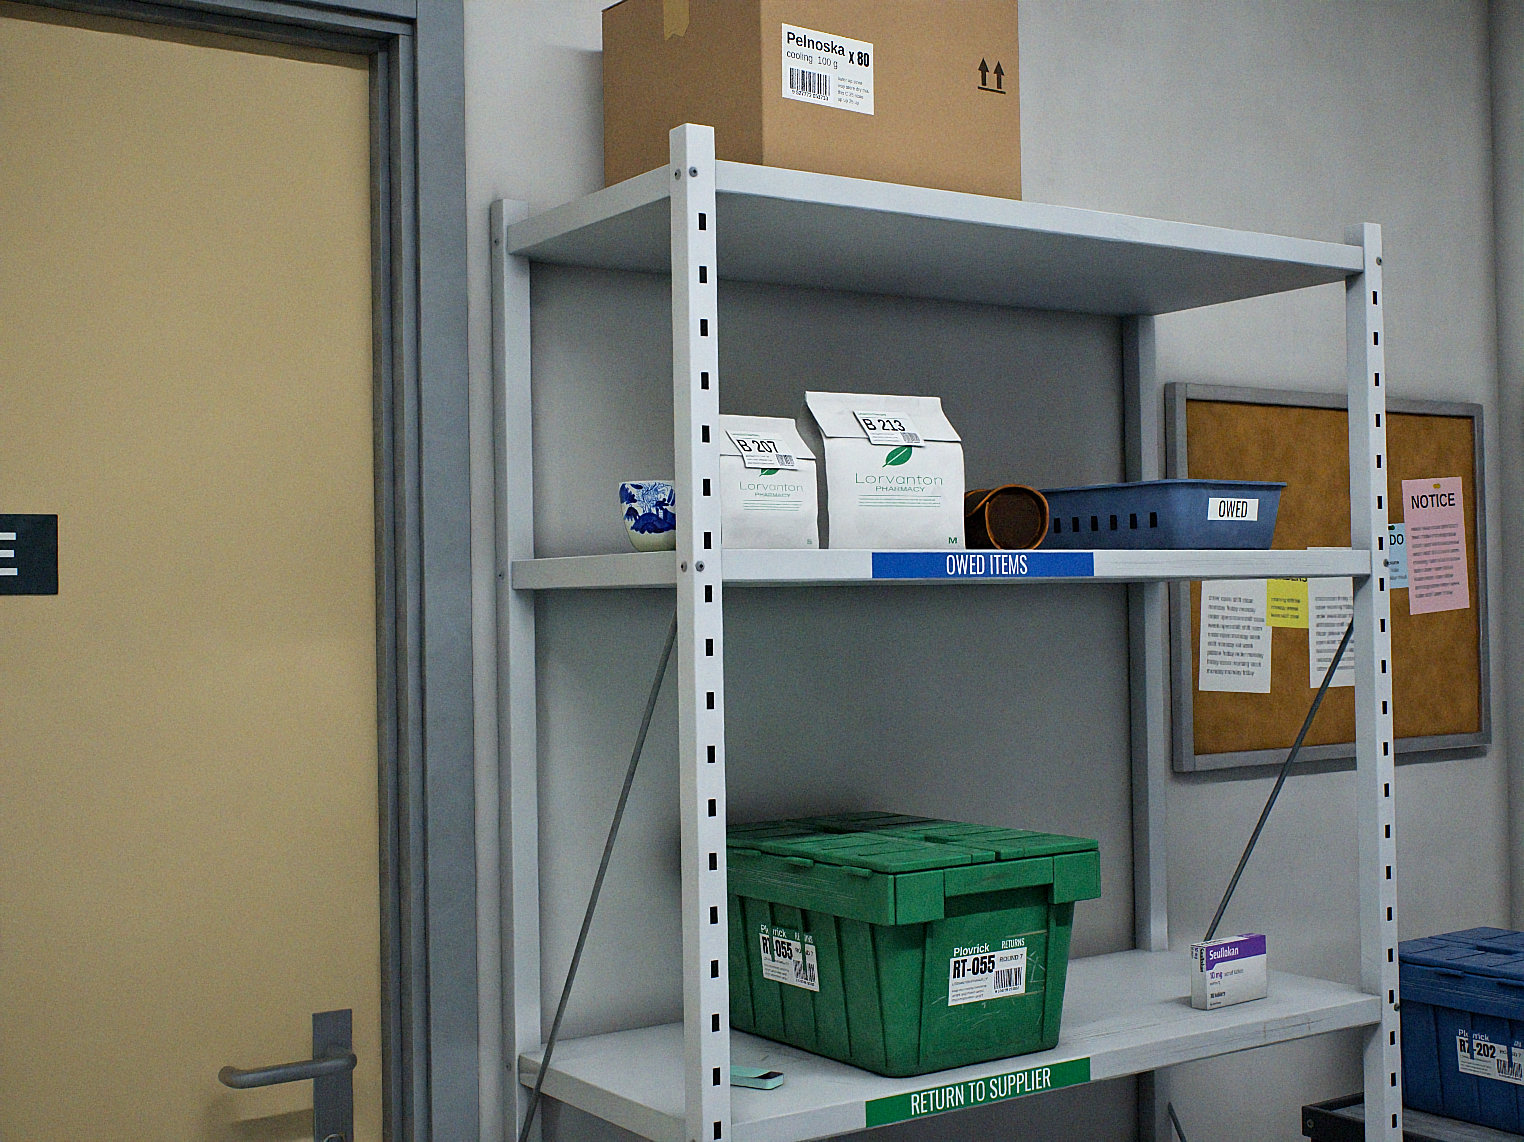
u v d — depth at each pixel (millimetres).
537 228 2067
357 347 2128
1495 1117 2640
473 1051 2105
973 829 2197
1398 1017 2344
